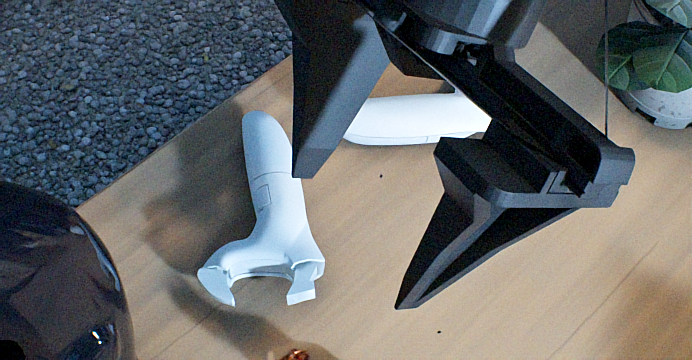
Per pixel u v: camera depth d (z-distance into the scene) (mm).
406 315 446
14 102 1666
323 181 488
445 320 446
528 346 440
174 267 453
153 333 433
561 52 552
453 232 284
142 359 425
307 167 374
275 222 441
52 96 1673
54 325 325
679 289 462
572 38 559
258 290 449
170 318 438
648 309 455
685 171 506
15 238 289
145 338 431
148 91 1695
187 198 477
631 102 523
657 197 495
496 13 278
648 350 442
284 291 450
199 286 448
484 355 436
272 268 445
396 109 481
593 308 454
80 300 328
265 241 438
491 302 453
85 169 1586
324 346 434
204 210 473
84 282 326
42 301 311
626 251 474
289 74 528
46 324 322
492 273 462
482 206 264
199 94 1693
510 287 458
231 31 1794
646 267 469
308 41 343
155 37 1772
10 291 296
